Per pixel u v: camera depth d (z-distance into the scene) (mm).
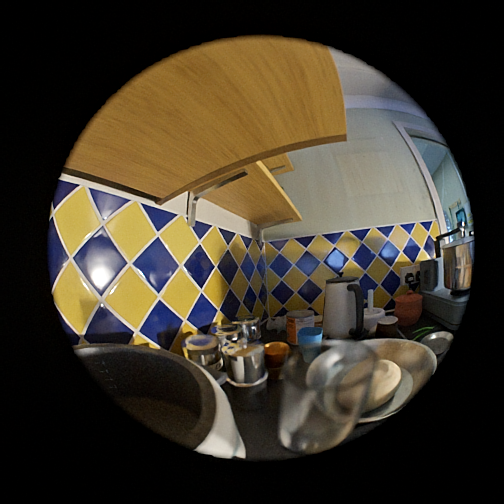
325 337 426
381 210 661
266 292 860
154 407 113
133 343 219
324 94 104
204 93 100
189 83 81
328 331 445
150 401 123
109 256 214
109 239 216
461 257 166
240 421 154
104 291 192
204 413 71
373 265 655
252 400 192
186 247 413
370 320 466
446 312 201
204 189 409
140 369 145
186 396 137
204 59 54
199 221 470
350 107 729
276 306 844
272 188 474
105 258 205
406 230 584
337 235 748
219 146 191
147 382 141
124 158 155
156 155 178
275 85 99
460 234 199
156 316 294
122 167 172
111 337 176
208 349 275
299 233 842
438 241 366
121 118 84
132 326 232
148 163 189
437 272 348
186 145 176
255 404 192
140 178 220
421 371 106
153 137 141
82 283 146
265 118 148
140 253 285
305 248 813
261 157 226
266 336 586
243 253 691
